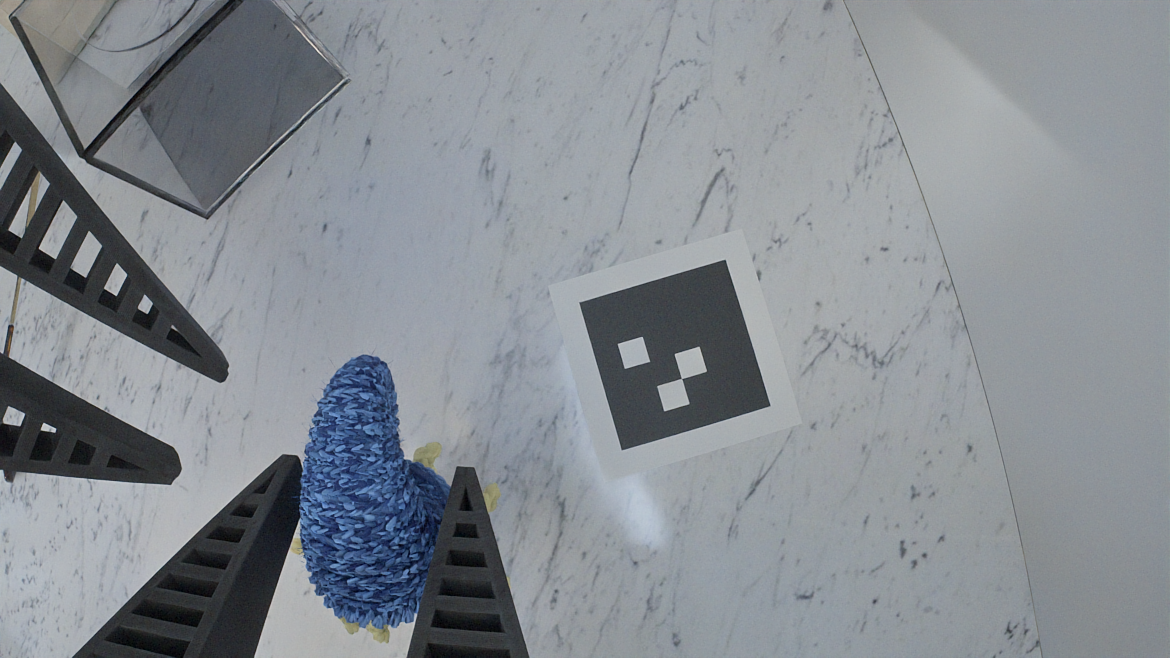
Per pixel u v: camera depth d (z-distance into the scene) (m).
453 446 0.249
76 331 0.264
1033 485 0.215
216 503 0.252
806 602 0.235
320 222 0.261
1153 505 0.148
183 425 0.256
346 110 0.266
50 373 0.263
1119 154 0.134
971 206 0.214
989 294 0.218
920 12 0.204
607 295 0.251
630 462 0.244
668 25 0.261
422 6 0.269
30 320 0.267
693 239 0.252
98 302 0.127
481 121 0.262
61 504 0.257
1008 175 0.186
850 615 0.234
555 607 0.241
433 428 0.250
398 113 0.264
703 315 0.248
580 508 0.244
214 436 0.255
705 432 0.244
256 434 0.254
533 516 0.245
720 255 0.250
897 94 0.241
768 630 0.235
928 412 0.240
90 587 0.252
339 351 0.255
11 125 0.108
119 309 0.130
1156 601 0.151
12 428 0.132
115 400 0.260
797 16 0.259
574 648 0.239
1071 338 0.175
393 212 0.260
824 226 0.249
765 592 0.237
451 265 0.256
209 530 0.151
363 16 0.270
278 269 0.260
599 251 0.253
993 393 0.232
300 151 0.265
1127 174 0.133
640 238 0.253
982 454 0.237
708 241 0.251
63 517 0.256
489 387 0.250
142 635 0.125
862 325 0.245
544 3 0.266
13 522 0.257
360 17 0.270
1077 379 0.176
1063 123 0.152
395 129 0.263
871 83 0.254
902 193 0.249
